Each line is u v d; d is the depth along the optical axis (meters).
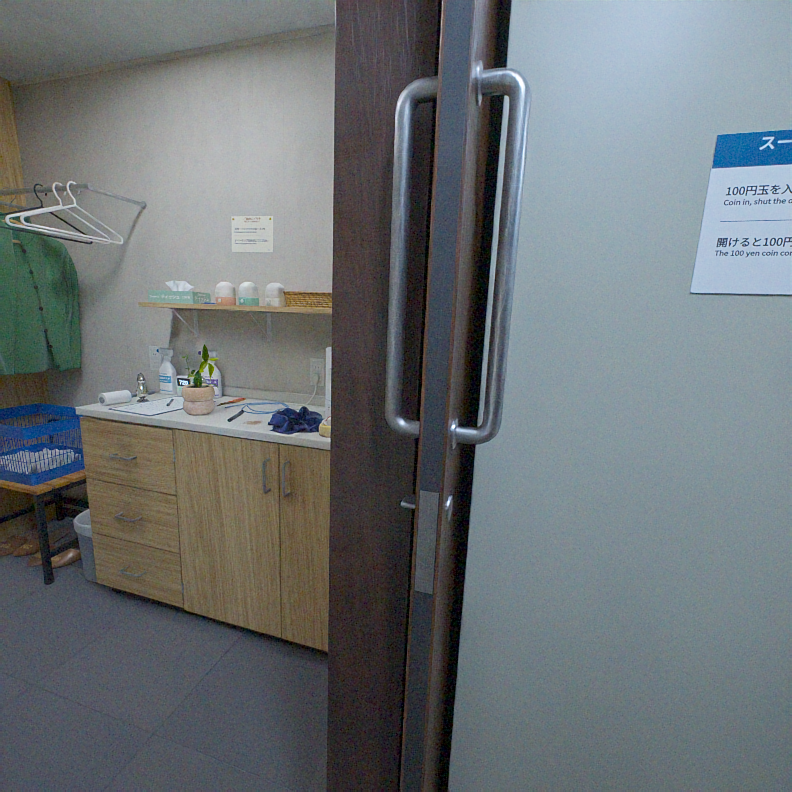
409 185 0.449
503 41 0.644
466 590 0.618
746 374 0.470
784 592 0.496
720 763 0.552
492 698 0.636
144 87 1.764
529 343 0.533
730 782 0.552
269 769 1.099
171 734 1.179
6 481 1.791
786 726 0.520
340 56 0.487
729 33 0.424
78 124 1.897
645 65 0.449
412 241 0.499
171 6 1.439
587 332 0.511
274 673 1.395
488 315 0.542
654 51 0.445
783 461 0.474
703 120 0.443
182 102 1.724
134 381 2.061
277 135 1.628
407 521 0.565
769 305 0.453
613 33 0.453
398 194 0.448
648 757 0.580
